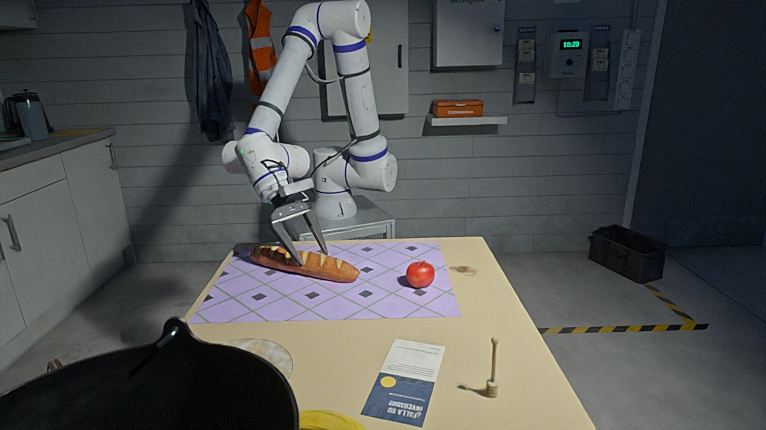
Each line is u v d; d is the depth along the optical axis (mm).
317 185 1976
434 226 3004
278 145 1263
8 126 2746
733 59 2678
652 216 2993
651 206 2971
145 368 544
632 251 2626
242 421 538
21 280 2071
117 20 2585
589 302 2456
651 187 2929
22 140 2234
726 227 3021
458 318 982
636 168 2871
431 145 2830
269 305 1052
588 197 2947
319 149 1983
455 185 2914
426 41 2633
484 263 1229
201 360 547
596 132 2811
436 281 1138
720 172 2900
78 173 2490
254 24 2503
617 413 1712
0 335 1949
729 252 2992
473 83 2711
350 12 1494
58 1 2552
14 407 470
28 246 2119
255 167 1185
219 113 2587
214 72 2542
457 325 957
